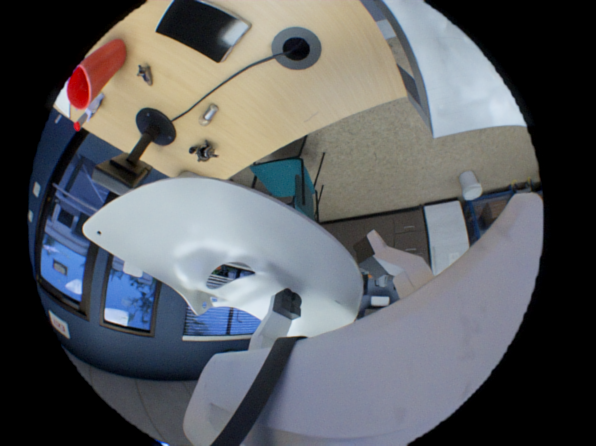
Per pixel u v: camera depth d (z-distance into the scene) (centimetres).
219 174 41.1
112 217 6.0
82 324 55.4
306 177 116.9
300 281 9.7
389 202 204.9
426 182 149.3
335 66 14.6
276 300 10.5
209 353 157.0
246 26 9.9
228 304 14.2
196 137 29.0
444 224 155.4
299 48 66.0
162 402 64.1
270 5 7.9
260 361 5.9
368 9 25.1
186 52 12.8
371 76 14.6
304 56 15.0
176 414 56.7
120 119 21.9
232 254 10.8
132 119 22.7
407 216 196.5
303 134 26.4
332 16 8.5
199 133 28.0
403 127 100.8
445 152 104.5
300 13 8.8
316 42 12.0
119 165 18.3
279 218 6.0
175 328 137.4
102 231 5.8
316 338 5.1
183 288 11.0
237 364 6.7
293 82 17.8
